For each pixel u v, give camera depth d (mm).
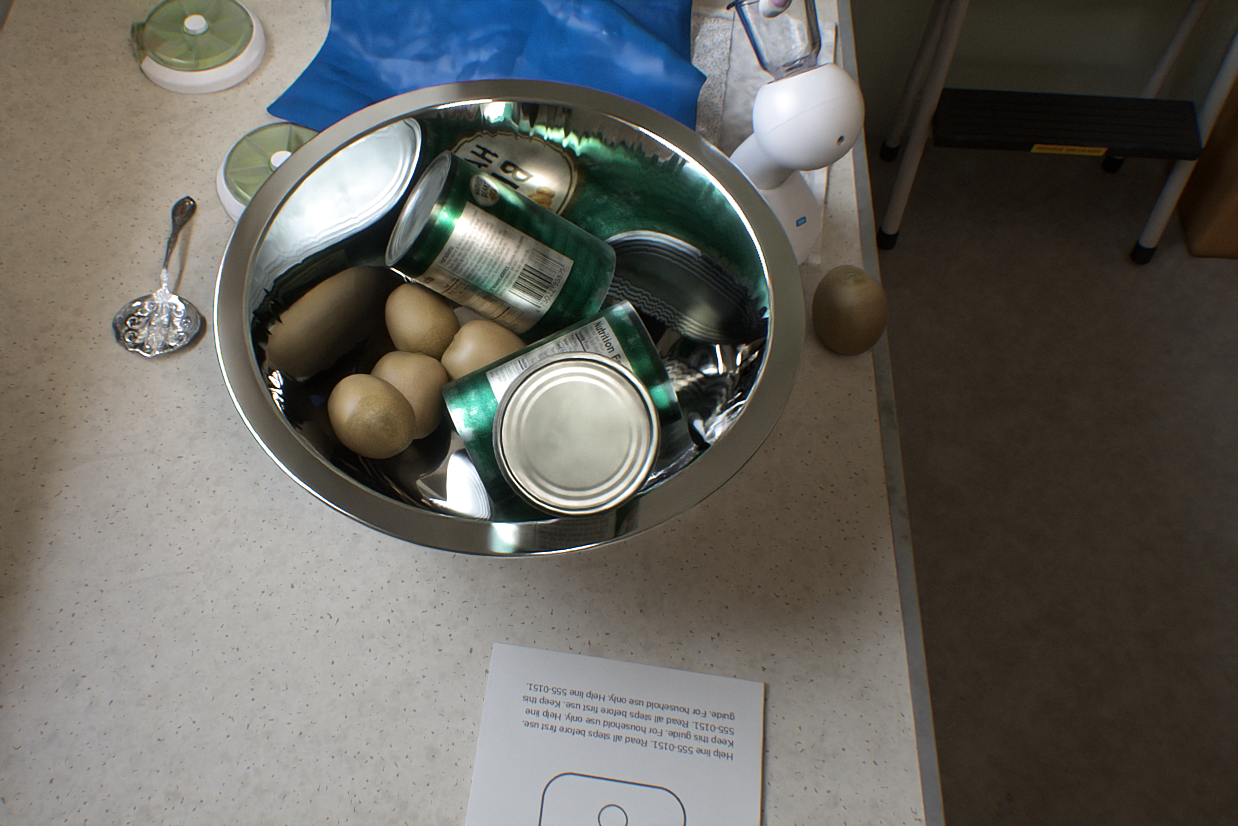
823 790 605
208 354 741
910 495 1717
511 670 634
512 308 678
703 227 676
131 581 664
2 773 611
